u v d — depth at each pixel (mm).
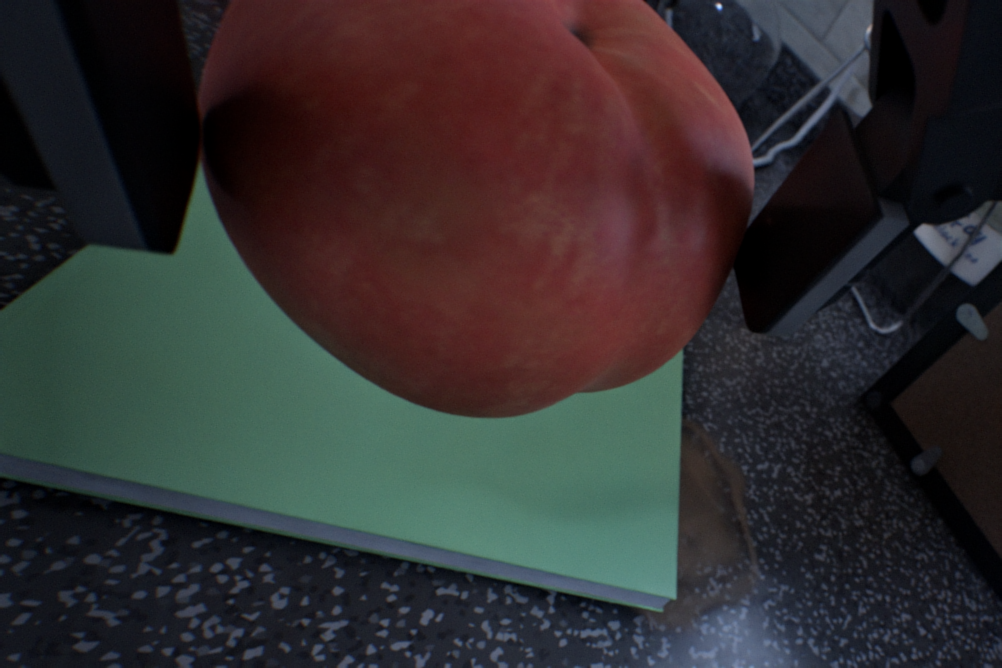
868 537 278
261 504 143
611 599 187
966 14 56
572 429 208
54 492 132
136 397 142
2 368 132
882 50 86
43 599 121
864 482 303
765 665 204
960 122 75
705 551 219
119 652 122
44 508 129
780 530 249
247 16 76
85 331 145
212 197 83
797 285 105
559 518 184
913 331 468
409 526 158
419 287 77
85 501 133
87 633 121
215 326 163
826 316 399
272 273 80
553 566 173
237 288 173
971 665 261
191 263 170
